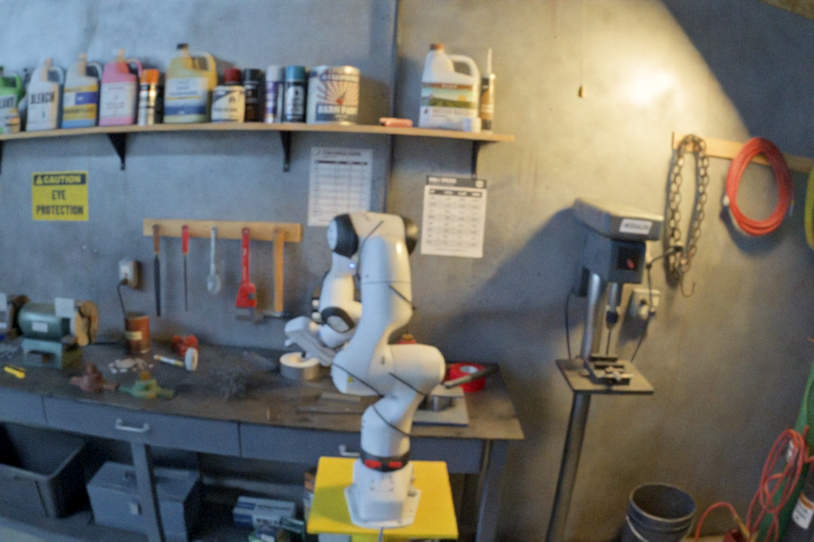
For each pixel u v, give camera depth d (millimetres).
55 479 1996
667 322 2294
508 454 2436
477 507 2501
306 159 2157
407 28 2038
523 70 2070
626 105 2092
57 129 1981
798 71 2025
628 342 2315
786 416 2404
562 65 2062
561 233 2214
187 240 2175
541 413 2390
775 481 2492
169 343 2296
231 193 2187
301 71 1936
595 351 2142
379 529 1333
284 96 2100
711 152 2107
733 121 2092
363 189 2180
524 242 2224
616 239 1823
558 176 2163
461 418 1821
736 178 2089
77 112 1940
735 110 2080
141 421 1774
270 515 2264
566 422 2400
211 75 1959
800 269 2233
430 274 2256
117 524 2102
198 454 2375
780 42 1998
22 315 1909
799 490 1960
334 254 1627
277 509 2310
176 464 2471
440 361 1394
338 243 1430
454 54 2060
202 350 2256
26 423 2448
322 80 1914
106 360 2060
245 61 2067
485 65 2068
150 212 2204
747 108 2076
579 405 2195
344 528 1327
